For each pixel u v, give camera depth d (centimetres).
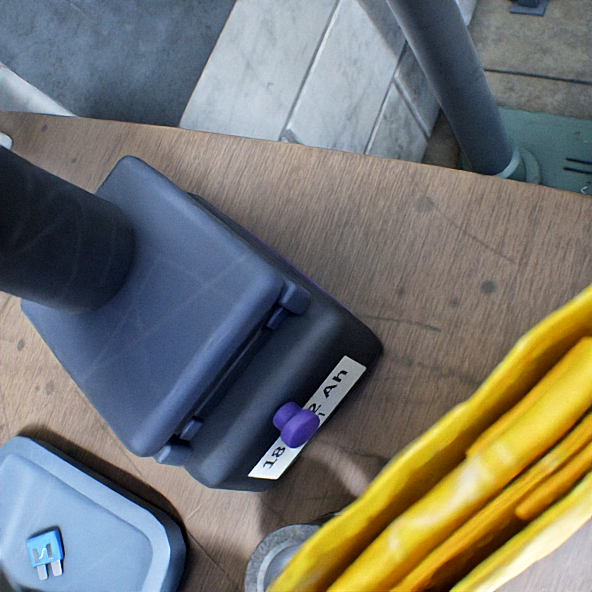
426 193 24.5
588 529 19.0
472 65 79.0
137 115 63.3
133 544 25.8
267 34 77.0
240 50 73.9
